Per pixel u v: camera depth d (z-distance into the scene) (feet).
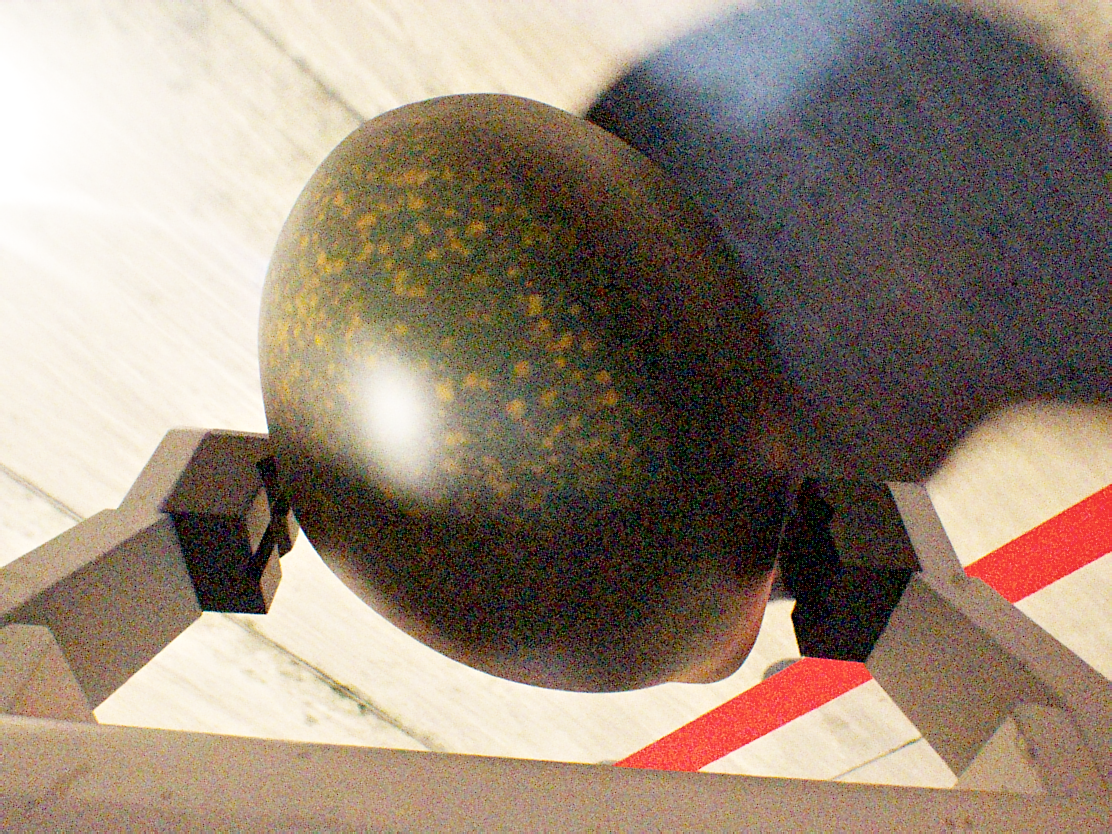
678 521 0.247
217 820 0.184
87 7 0.389
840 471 0.489
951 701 0.296
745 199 0.409
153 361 0.493
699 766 0.648
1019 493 0.486
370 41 0.386
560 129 0.255
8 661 0.239
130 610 0.297
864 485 0.335
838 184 0.401
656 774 0.204
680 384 0.237
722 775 0.207
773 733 0.620
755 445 0.266
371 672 0.625
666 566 0.254
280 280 0.256
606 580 0.246
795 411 0.470
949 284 0.422
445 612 0.255
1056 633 0.541
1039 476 0.478
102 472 0.544
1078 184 0.390
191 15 0.387
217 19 0.387
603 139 0.267
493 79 0.390
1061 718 0.248
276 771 0.196
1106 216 0.396
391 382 0.225
